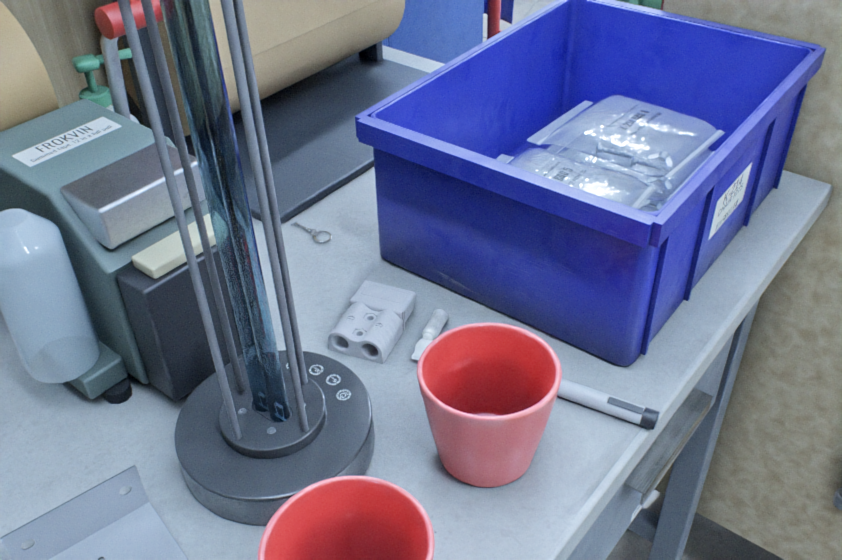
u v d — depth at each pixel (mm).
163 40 942
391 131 767
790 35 938
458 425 597
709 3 978
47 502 654
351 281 867
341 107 1158
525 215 731
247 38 499
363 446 651
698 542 1616
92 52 1043
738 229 908
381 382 750
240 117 1141
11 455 692
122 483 623
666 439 944
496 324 664
